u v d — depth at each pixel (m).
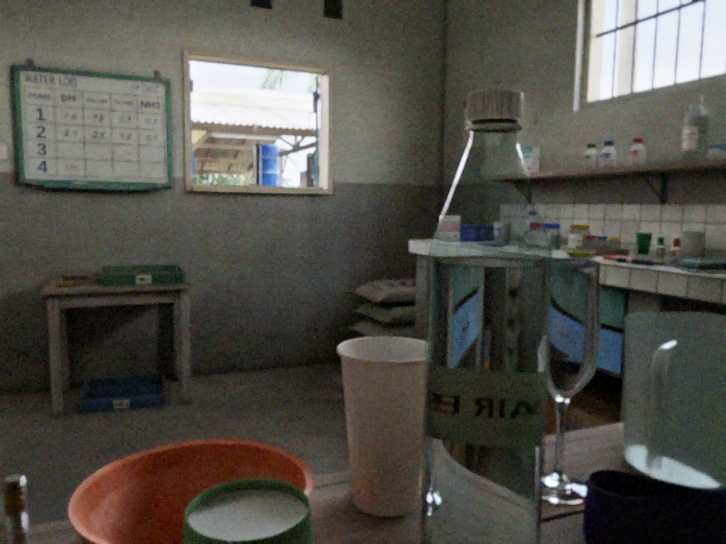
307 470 0.418
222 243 3.466
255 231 3.536
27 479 2.153
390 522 0.484
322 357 3.793
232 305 3.528
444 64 3.919
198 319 3.458
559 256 2.152
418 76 3.853
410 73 3.828
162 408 2.923
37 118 3.018
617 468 0.591
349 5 3.619
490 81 3.448
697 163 2.017
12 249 3.046
